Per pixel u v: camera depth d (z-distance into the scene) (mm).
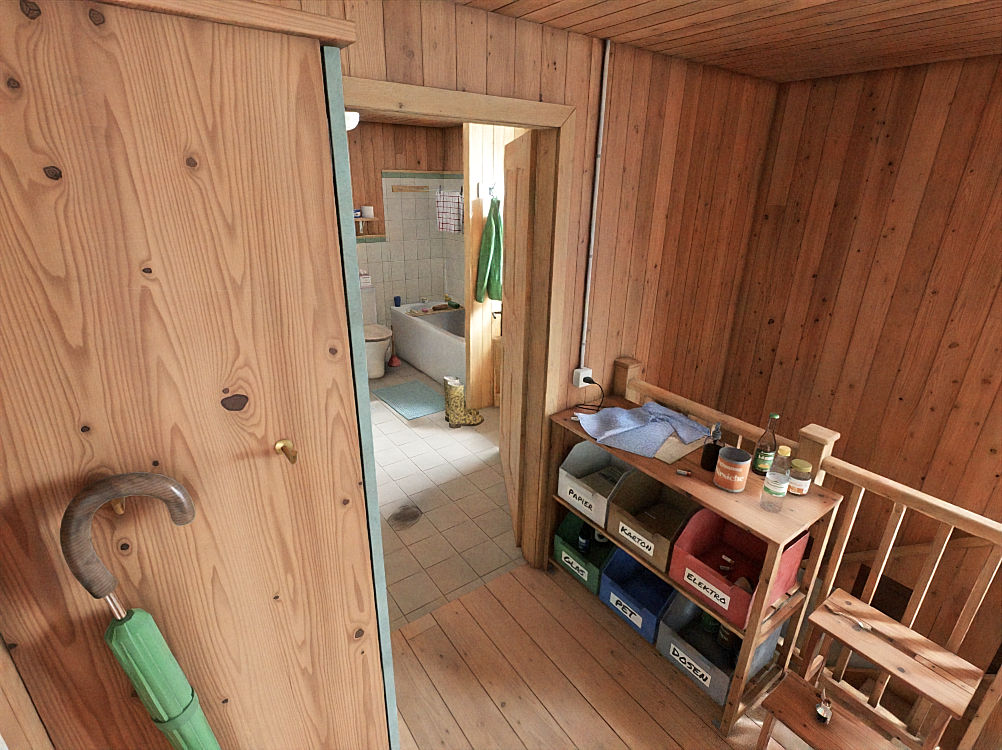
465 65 1522
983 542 2119
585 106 1830
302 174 557
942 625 2370
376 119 4424
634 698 1890
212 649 670
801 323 2617
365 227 4882
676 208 2307
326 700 815
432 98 1479
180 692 614
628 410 2233
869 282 2336
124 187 471
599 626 2193
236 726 729
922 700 1623
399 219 5049
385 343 4671
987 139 1927
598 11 1491
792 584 1812
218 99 493
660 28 1642
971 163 1977
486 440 3735
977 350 2074
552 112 1737
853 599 1716
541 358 2126
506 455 3069
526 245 2089
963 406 2147
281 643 731
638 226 2194
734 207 2574
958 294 2087
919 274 2179
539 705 1858
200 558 622
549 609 2275
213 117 495
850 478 1651
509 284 2768
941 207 2076
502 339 3177
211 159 504
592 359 2287
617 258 2179
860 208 2307
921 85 2051
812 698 1642
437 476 3272
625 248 2189
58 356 481
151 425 546
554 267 1961
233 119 505
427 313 4981
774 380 2794
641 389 2308
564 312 2091
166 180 488
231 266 544
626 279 2256
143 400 534
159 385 538
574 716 1823
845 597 1724
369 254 4979
